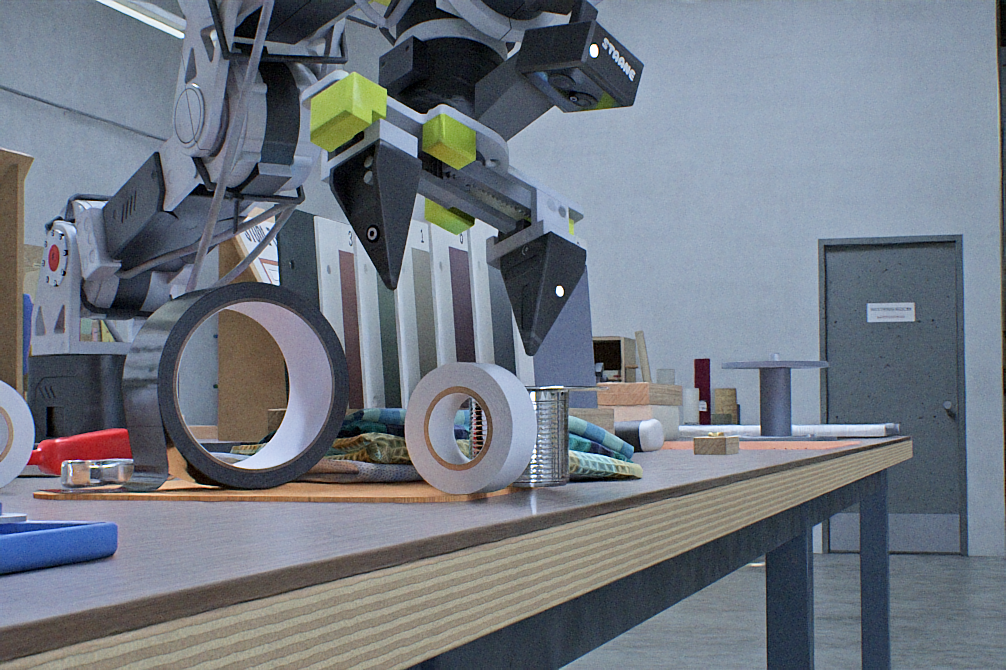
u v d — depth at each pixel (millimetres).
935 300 11616
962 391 11508
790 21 11928
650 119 12169
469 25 864
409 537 532
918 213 11640
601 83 810
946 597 8853
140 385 824
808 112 11869
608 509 765
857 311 11754
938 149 11621
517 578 624
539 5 830
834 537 11734
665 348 12075
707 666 6457
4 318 1747
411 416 785
